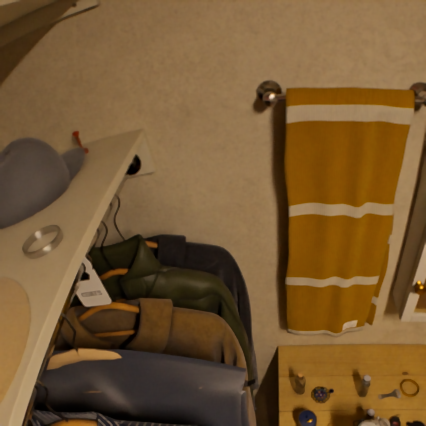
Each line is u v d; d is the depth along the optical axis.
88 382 0.657
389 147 0.583
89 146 0.669
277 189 0.793
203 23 0.453
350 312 1.043
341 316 1.045
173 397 0.662
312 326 1.114
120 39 0.477
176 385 0.640
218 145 0.699
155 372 0.608
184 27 0.461
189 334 0.689
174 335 0.701
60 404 0.753
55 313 0.419
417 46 0.432
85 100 0.593
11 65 0.492
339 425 1.178
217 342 0.721
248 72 0.542
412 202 0.765
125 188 0.808
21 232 0.527
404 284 0.931
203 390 0.663
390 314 1.148
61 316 0.500
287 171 0.669
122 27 0.455
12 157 0.490
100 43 0.481
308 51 0.489
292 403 1.244
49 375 0.637
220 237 0.942
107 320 0.734
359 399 1.207
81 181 0.575
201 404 0.701
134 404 0.663
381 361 1.258
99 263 0.705
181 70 0.543
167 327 0.670
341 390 1.234
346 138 0.584
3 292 0.438
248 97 0.592
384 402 1.185
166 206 0.857
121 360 0.584
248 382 0.626
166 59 0.521
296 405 1.238
